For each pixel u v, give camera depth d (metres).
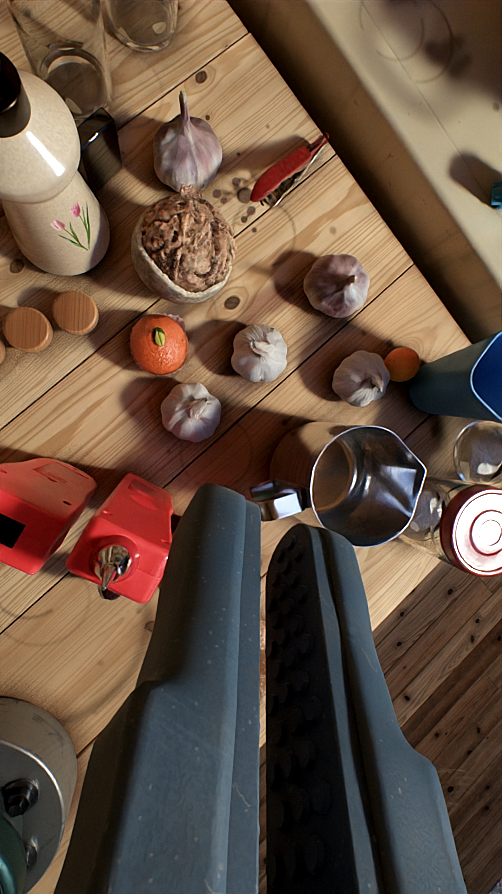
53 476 0.264
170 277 0.293
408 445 0.404
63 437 0.341
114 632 0.356
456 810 1.391
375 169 0.377
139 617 0.360
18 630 0.341
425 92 0.337
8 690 0.341
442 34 0.338
